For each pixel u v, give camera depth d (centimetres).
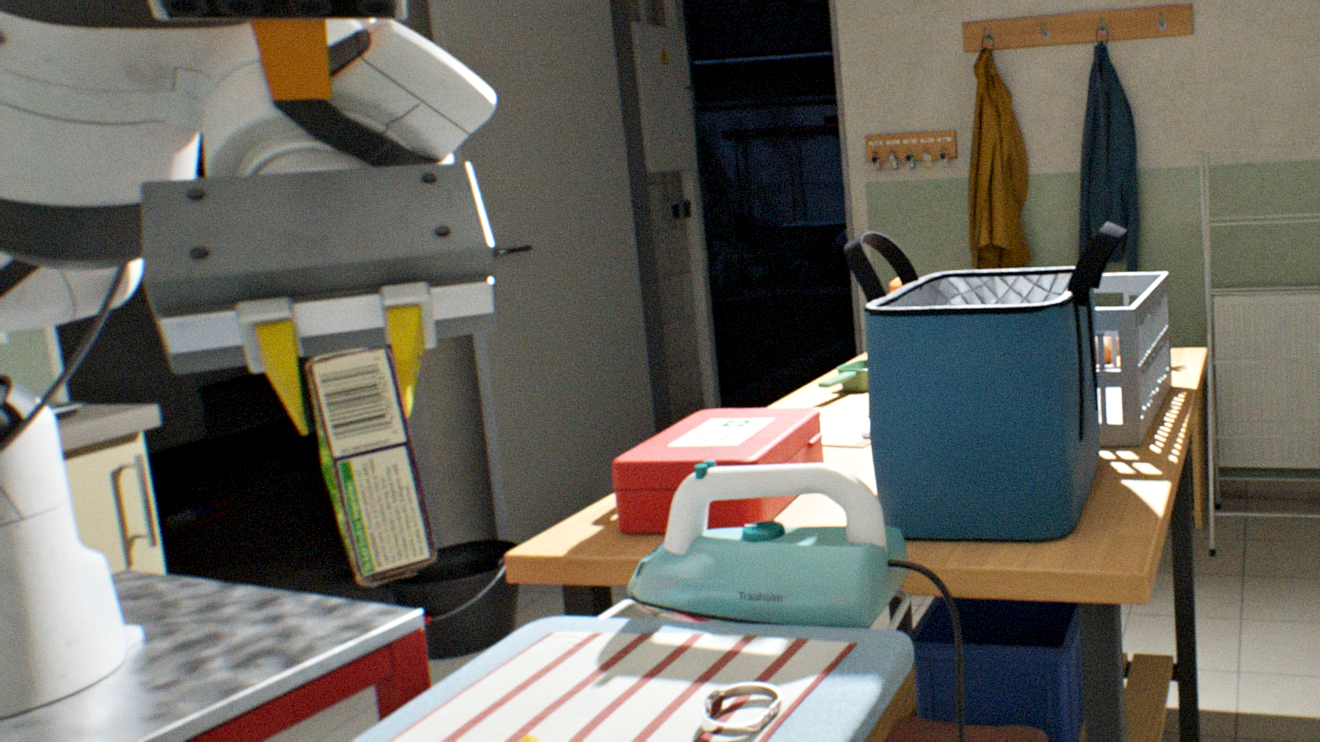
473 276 53.0
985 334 120.0
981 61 389.5
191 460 543.4
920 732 172.0
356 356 42.9
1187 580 228.8
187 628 101.1
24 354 241.8
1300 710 253.1
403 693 100.2
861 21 404.0
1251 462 387.0
